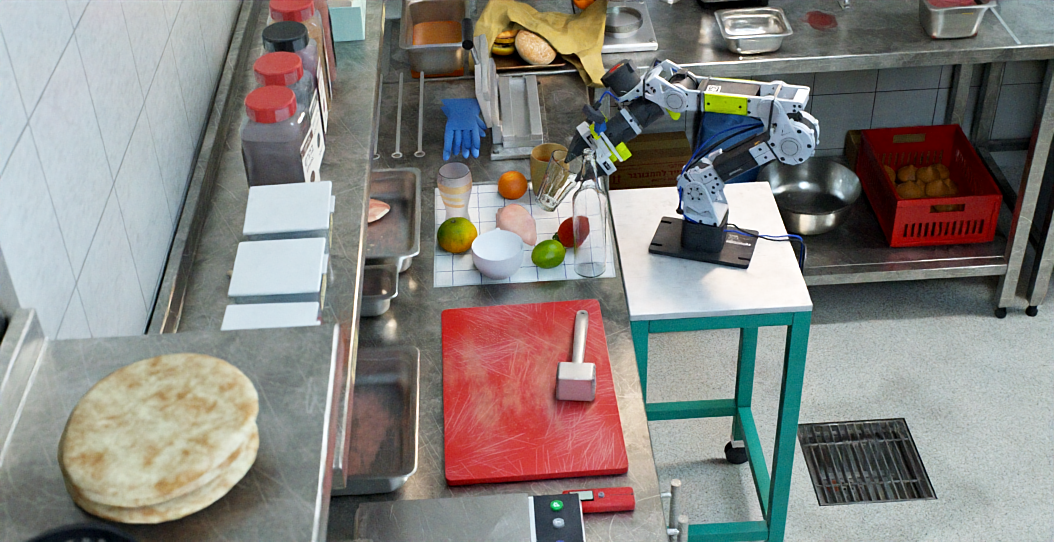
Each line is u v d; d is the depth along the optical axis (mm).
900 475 3430
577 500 1974
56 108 1386
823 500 3357
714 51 3305
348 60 2338
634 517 2057
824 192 3963
